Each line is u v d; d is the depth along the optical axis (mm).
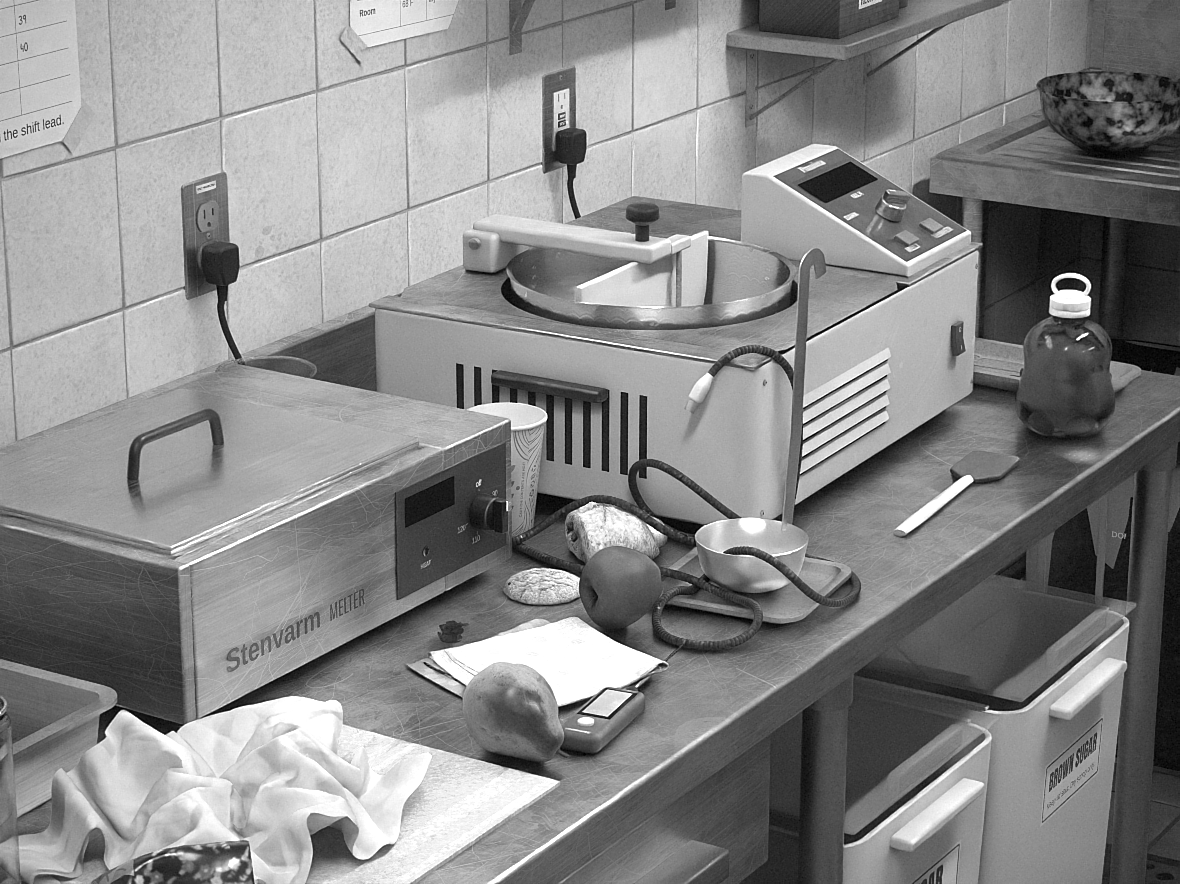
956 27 4312
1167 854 4186
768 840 2762
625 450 2782
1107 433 3073
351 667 2474
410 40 3155
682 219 3209
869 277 2983
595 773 2275
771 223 3045
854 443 2905
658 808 2294
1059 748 3135
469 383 2853
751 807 2460
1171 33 4632
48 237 2720
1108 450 3021
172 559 2310
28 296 2710
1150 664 3314
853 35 3717
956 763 2905
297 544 2404
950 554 2732
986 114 4454
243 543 2344
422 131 3202
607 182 3548
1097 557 4384
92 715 2220
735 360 2706
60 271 2741
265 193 2985
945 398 3088
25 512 2383
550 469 2832
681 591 2599
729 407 2712
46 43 2672
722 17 3720
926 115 4275
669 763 2299
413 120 3184
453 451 2572
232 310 2971
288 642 2416
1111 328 4770
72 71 2707
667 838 2341
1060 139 4349
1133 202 4075
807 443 2810
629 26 3532
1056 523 2905
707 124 3732
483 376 2842
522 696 2266
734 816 2436
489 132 3314
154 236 2848
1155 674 3322
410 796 2228
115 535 2335
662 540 2725
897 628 2622
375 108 3121
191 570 2296
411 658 2493
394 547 2521
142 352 2862
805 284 2608
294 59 2989
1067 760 3161
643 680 2423
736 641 2512
